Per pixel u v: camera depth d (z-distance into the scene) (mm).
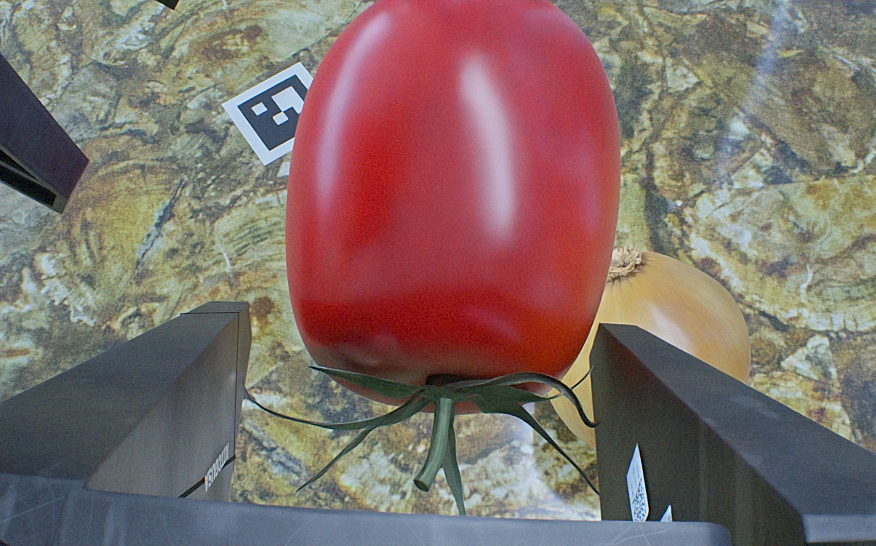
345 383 173
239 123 502
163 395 110
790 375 428
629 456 148
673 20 523
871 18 522
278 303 454
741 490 99
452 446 170
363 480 414
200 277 462
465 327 154
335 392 433
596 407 174
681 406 123
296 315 168
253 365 440
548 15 171
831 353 431
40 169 125
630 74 507
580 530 76
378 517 76
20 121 120
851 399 421
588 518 403
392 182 154
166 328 148
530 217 155
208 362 138
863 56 509
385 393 166
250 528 75
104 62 526
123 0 547
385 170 155
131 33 535
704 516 110
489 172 154
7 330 453
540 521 77
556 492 409
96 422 98
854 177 474
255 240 470
